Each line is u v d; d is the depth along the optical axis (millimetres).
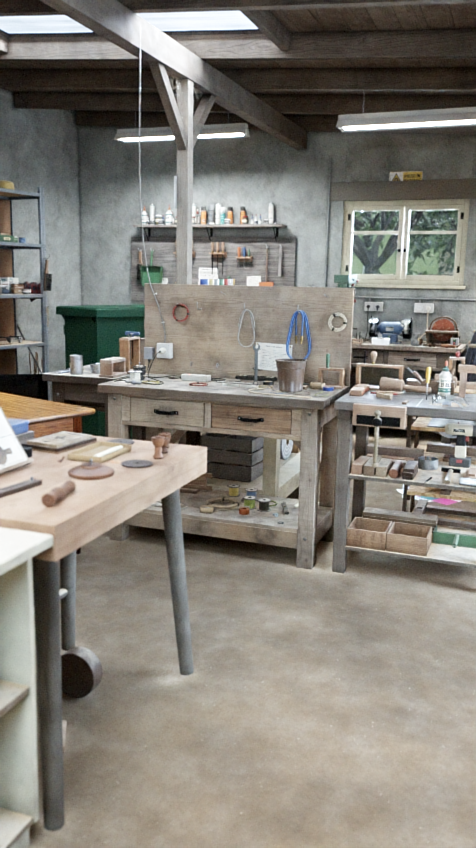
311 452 3759
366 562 3978
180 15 4710
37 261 7926
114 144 8107
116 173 8154
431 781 2259
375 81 5451
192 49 5003
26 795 1936
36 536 1820
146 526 4157
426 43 4519
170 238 8033
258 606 3422
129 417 4081
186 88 4873
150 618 3283
